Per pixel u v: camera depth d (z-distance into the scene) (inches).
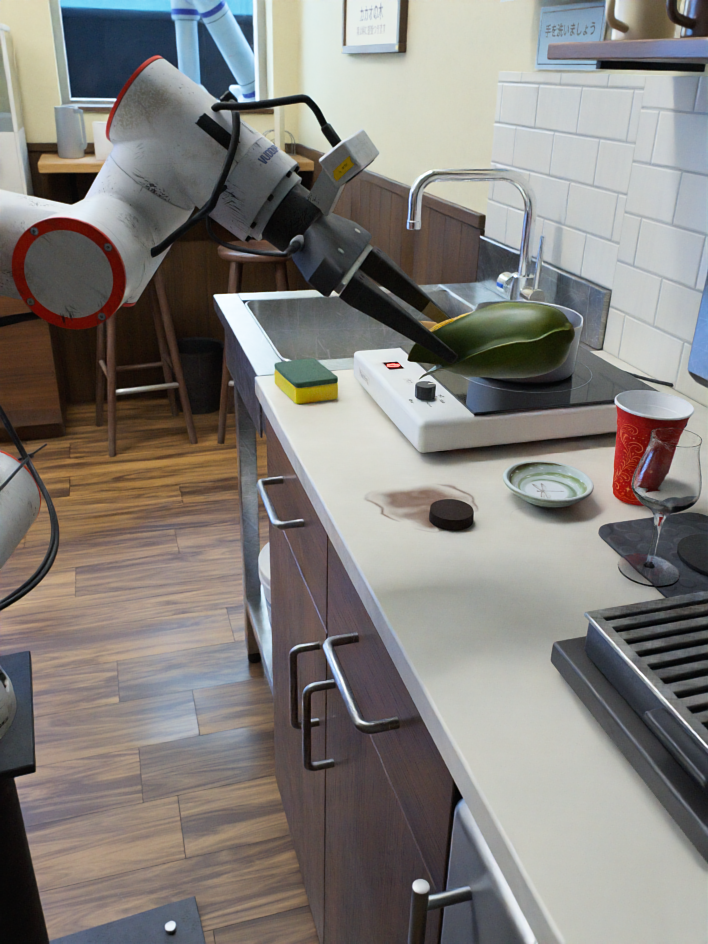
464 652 25.85
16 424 120.64
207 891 57.24
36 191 123.19
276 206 26.03
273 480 45.98
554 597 28.69
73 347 134.45
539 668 25.25
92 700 74.07
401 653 26.02
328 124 25.18
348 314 66.99
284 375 45.31
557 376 41.98
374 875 35.09
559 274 58.01
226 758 68.26
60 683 75.99
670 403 34.89
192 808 63.59
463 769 21.77
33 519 36.31
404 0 81.35
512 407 39.08
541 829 19.87
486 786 21.03
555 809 20.42
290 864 59.34
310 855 50.56
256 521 72.54
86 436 126.13
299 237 25.83
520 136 62.14
